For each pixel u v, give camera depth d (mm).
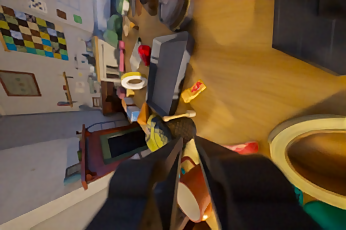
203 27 215
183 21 212
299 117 122
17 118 1819
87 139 1568
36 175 989
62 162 1172
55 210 943
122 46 635
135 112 501
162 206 56
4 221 691
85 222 992
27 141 1514
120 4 500
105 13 1838
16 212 747
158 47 338
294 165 122
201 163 76
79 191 1030
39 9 1463
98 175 1135
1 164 970
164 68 334
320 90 111
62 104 2162
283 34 123
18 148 1150
